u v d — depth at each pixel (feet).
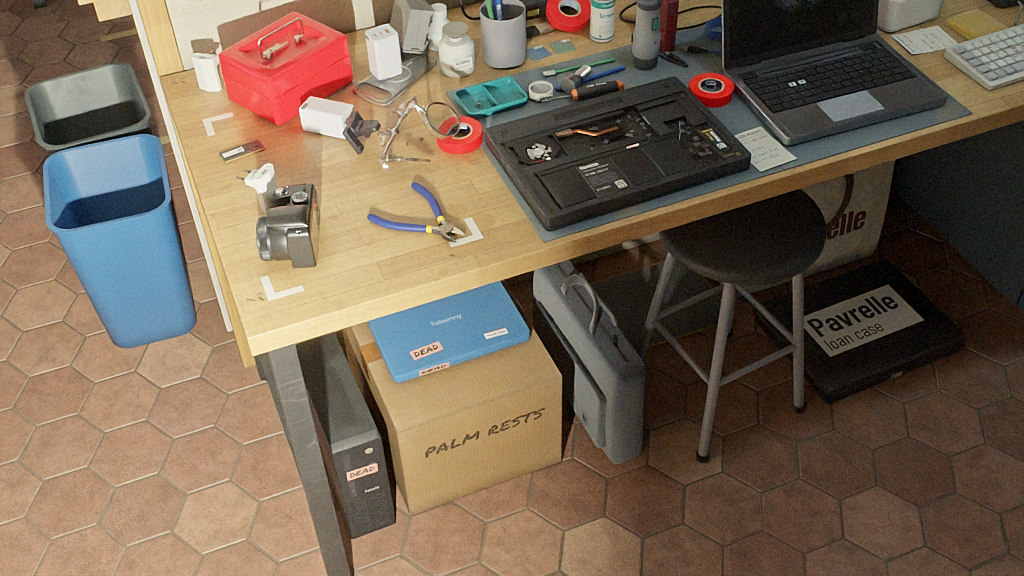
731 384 8.221
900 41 6.670
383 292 5.250
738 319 8.692
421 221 5.608
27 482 7.732
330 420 6.851
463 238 5.508
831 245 8.787
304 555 7.266
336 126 6.049
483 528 7.384
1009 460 7.679
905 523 7.336
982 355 8.382
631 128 6.023
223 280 7.807
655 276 8.972
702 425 7.563
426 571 7.171
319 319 5.156
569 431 7.943
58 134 9.212
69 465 7.829
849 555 7.174
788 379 8.250
